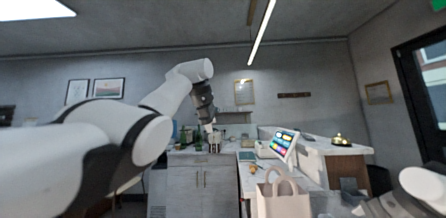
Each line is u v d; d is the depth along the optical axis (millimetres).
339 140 580
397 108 1363
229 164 1165
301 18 1519
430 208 231
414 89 1237
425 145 1187
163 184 1330
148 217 1283
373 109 1590
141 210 1469
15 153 73
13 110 1915
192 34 1731
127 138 130
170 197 1138
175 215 1112
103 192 109
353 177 521
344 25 1673
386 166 1483
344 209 507
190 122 1778
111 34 1665
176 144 1223
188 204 1122
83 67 1990
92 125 127
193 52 1958
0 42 1735
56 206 87
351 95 1752
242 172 717
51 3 1165
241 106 1661
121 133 131
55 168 84
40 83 1973
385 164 1492
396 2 1333
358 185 519
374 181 1429
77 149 99
